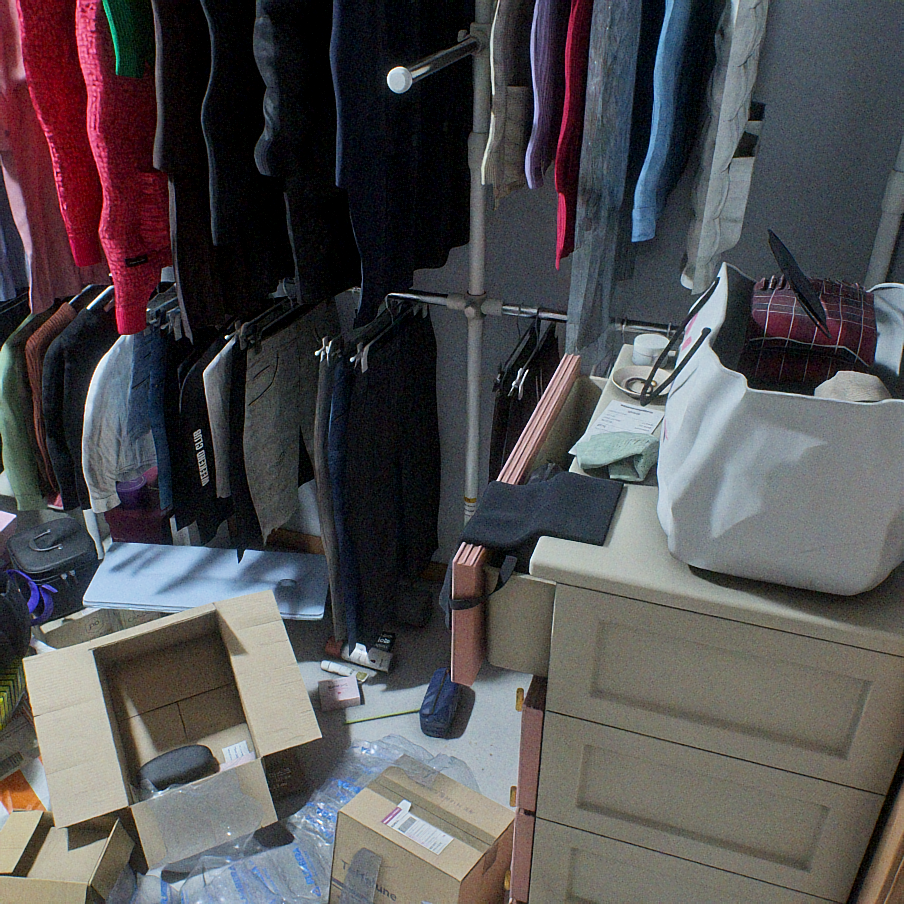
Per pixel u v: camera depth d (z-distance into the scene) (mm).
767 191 1947
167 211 1875
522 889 1396
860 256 1953
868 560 959
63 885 1782
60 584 2393
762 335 1055
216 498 2193
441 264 1979
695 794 1195
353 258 1871
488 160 1546
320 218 1730
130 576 2428
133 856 1988
